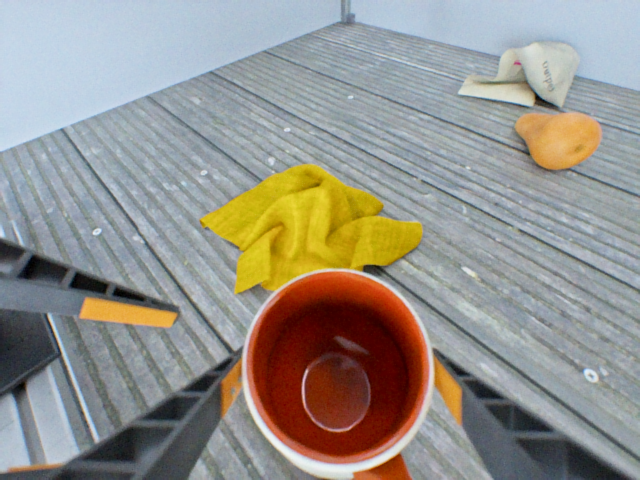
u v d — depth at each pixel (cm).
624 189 34.4
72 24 43.9
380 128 45.0
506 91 47.6
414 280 28.1
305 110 49.6
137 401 22.6
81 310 12.2
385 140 42.9
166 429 8.2
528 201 33.9
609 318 24.9
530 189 35.1
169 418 9.6
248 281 27.5
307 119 47.7
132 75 52.7
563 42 51.6
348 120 46.9
